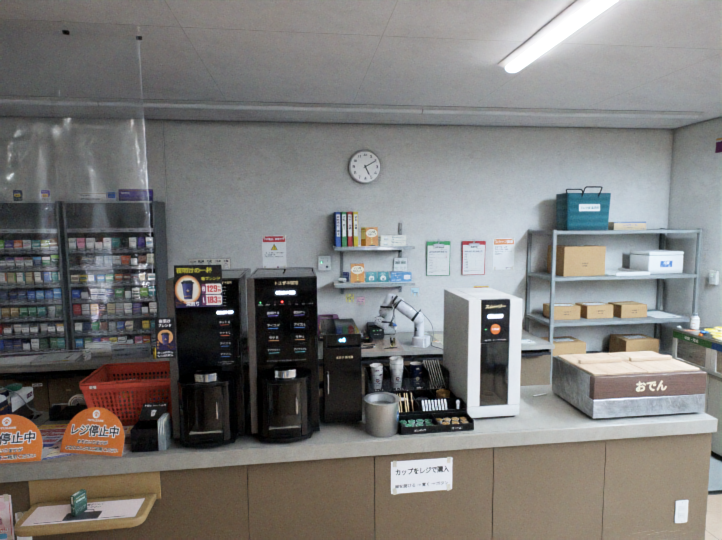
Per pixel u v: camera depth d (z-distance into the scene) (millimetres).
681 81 3003
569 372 2579
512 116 3953
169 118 3929
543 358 3971
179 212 4057
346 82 2955
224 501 2148
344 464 2202
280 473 2168
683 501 2450
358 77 2855
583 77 2896
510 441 2267
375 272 4158
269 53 2441
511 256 4478
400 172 4263
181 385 2088
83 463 2023
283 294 2159
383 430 2213
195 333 2127
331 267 4272
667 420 2387
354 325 2518
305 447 2141
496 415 2413
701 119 4148
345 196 4223
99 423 2100
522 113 3712
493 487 2312
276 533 2195
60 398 3509
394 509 2257
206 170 4050
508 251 4469
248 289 2137
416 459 2246
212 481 2131
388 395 2337
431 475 2263
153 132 3966
